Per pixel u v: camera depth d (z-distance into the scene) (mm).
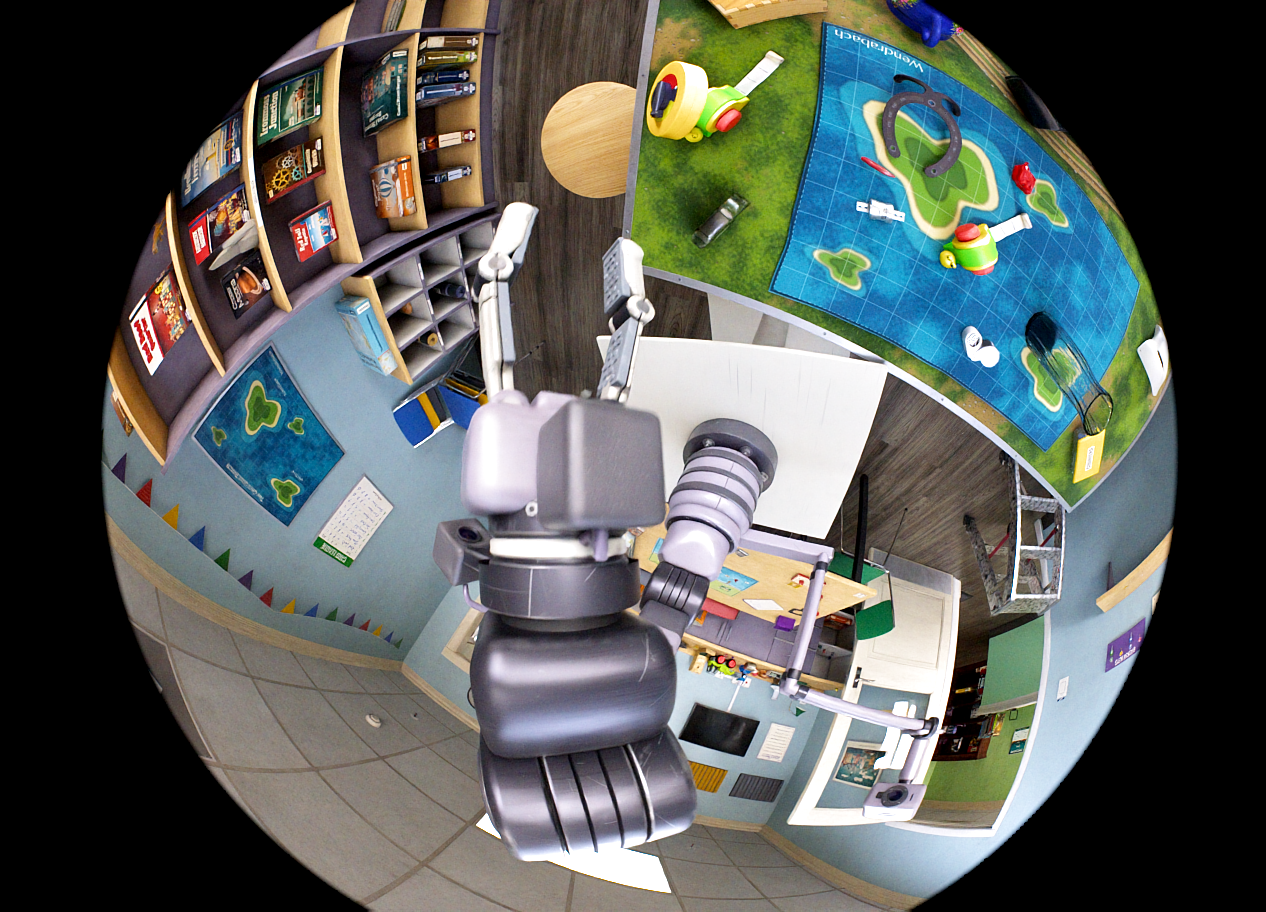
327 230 721
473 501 72
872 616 1538
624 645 70
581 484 61
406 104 549
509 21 437
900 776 213
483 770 53
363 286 976
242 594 775
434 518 2544
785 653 2570
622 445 67
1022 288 206
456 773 1250
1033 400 288
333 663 1445
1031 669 1054
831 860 706
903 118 158
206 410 524
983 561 1120
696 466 633
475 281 95
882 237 307
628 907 400
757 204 363
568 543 76
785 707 2628
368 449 1660
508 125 987
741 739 2376
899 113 156
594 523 61
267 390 858
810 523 781
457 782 1144
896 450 1464
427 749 1333
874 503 1795
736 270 455
